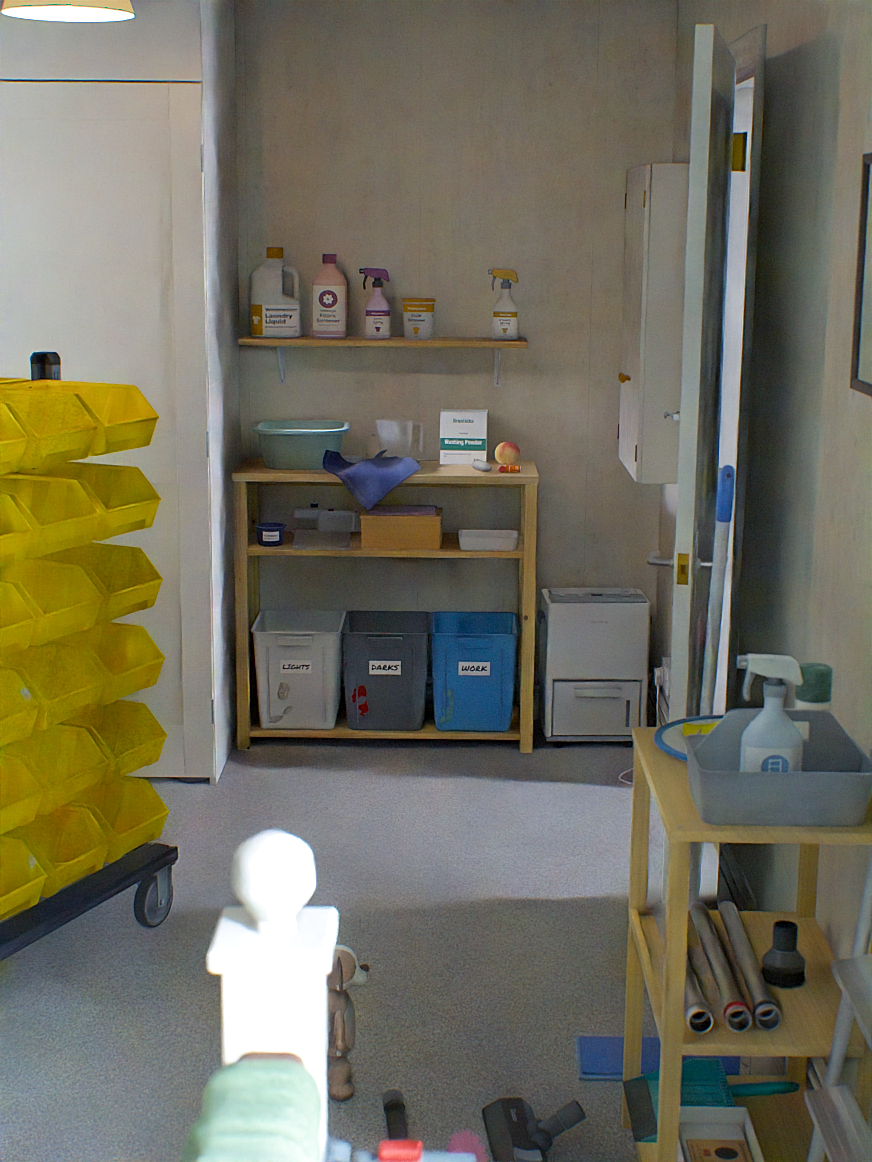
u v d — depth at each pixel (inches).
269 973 62.60
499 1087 134.55
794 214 140.23
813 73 133.39
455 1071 137.02
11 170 190.45
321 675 217.95
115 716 162.10
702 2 193.56
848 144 121.33
